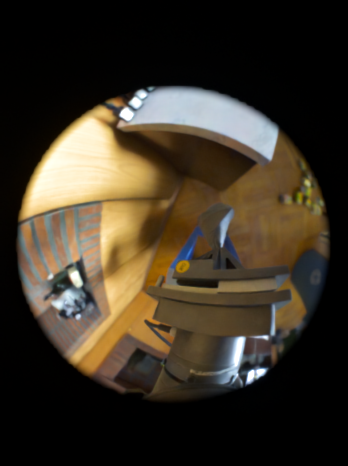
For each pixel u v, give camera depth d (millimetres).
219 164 257
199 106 83
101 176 248
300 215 520
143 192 518
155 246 1215
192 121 109
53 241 170
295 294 749
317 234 423
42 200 102
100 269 447
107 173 262
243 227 843
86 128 88
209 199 869
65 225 196
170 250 1207
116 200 379
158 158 441
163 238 1181
